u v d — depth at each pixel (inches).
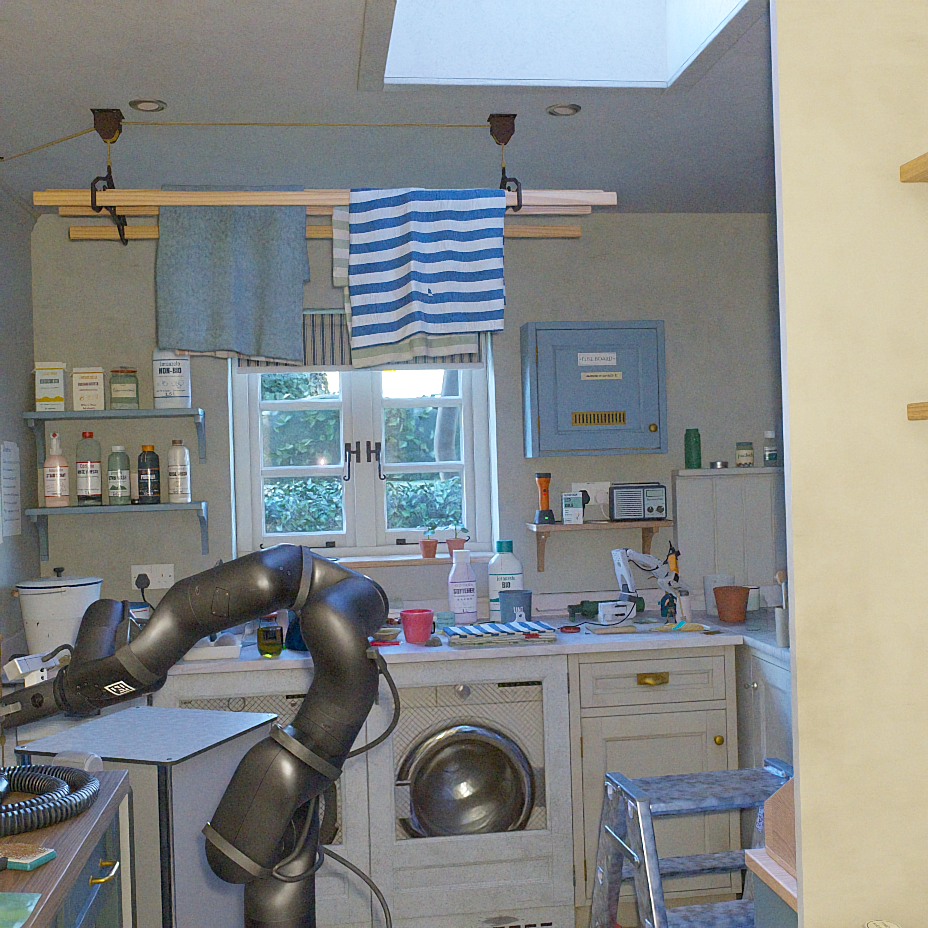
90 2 83.95
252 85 103.34
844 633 56.81
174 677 128.96
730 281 164.63
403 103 109.86
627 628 141.30
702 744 137.45
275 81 102.46
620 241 162.47
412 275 104.60
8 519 136.54
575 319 161.54
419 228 105.88
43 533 149.87
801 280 56.60
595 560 161.76
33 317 151.66
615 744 136.14
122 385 146.95
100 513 152.70
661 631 141.70
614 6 105.00
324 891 131.39
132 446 153.30
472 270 106.62
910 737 57.25
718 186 147.86
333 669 54.47
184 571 154.14
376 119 114.70
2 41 90.96
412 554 164.62
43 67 97.09
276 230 108.19
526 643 135.35
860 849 56.87
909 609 57.28
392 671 132.26
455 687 136.56
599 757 135.51
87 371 148.03
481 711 137.81
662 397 156.68
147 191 102.97
